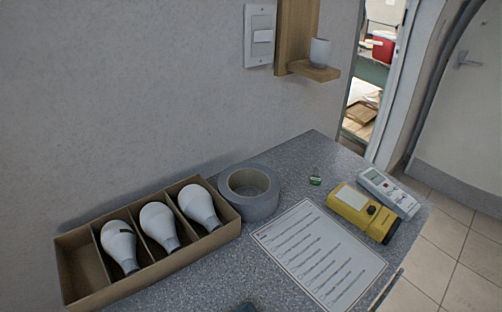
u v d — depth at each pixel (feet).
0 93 0.744
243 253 1.288
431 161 5.489
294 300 1.065
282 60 1.573
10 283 1.125
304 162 1.911
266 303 1.058
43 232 1.122
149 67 1.121
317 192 1.652
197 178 1.568
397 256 1.209
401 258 1.194
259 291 1.111
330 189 1.673
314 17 1.538
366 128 6.798
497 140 4.205
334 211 1.514
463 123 4.521
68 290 0.935
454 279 3.682
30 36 0.722
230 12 1.219
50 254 1.209
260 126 1.847
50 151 0.981
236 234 1.345
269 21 1.361
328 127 2.518
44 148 0.953
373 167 1.863
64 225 1.201
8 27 0.680
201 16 1.137
